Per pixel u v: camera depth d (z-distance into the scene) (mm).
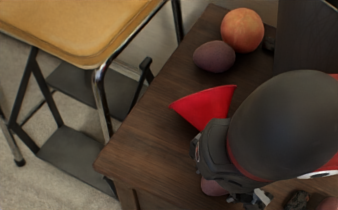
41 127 1367
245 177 451
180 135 741
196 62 789
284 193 704
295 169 366
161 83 793
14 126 1117
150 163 709
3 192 1249
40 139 1346
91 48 715
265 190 703
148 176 697
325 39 537
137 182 690
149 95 777
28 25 724
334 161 375
